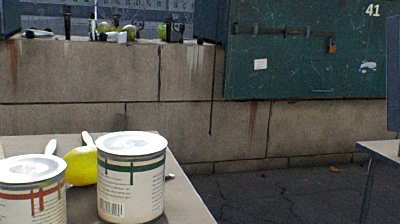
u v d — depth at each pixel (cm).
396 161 109.1
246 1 227.5
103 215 61.2
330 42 248.8
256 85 243.8
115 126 243.7
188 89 252.5
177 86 249.6
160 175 61.5
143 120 248.4
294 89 253.3
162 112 251.1
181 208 67.4
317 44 250.0
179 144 260.6
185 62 247.2
